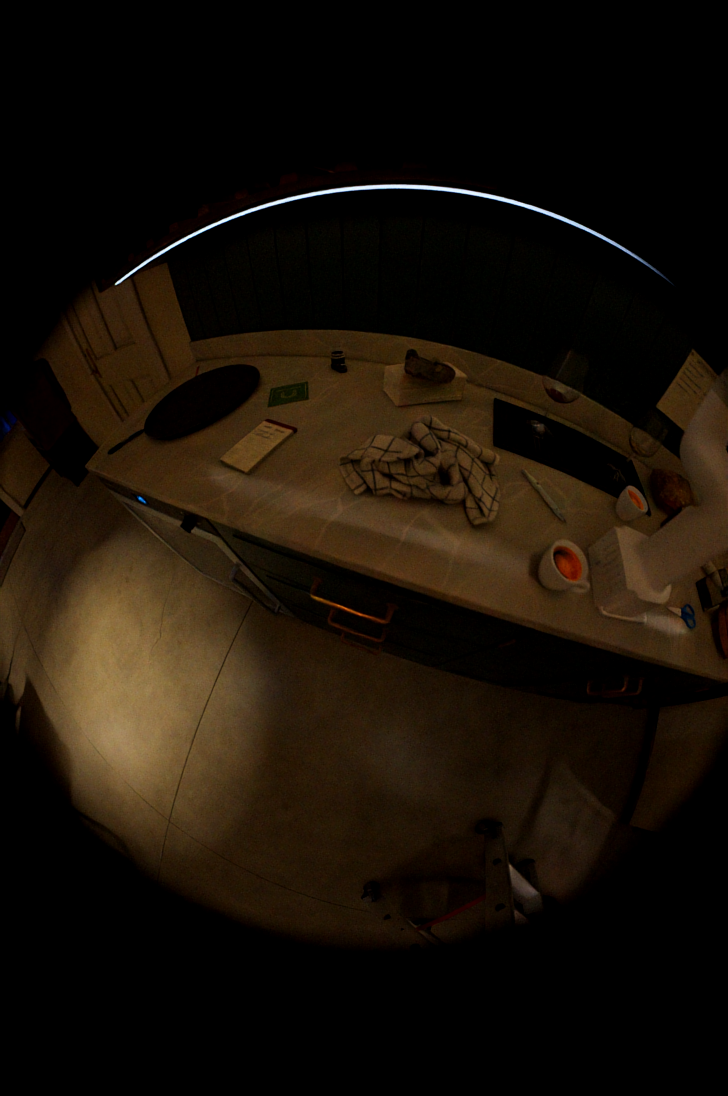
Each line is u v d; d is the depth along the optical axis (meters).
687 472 0.192
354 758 0.958
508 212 0.153
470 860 0.681
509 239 0.238
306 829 0.777
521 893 0.385
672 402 0.331
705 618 0.306
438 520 0.392
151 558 1.356
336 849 0.731
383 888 0.613
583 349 0.383
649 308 0.196
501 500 0.414
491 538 0.380
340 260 0.383
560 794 0.807
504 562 0.363
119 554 1.362
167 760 0.850
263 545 0.443
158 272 0.368
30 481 1.612
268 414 0.514
